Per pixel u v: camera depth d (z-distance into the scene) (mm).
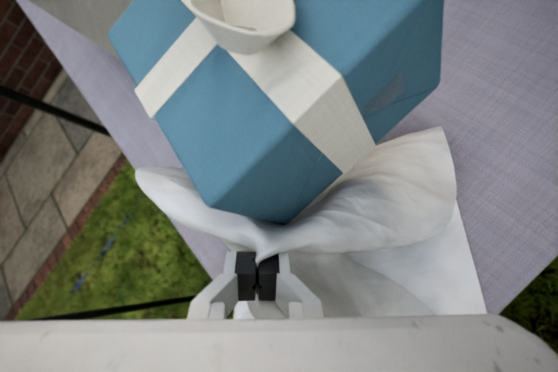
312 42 107
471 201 240
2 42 1819
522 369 94
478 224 235
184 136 124
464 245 235
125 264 1435
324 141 124
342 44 101
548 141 226
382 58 105
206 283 1216
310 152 126
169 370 90
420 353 98
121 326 102
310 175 142
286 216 162
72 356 92
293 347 98
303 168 132
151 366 90
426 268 243
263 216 145
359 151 152
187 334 100
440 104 266
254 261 148
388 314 232
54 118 2009
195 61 130
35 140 2059
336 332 103
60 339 96
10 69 1922
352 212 169
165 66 138
